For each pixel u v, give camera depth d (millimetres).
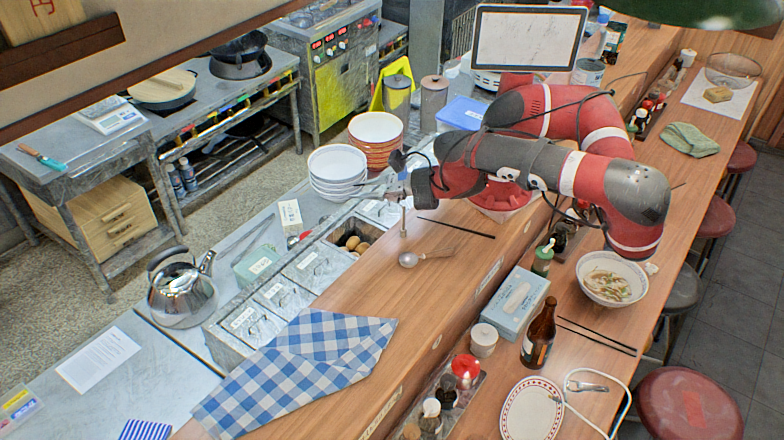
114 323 1599
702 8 586
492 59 1349
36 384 1454
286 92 3195
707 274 2866
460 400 1415
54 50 543
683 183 2086
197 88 2846
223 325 1409
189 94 2654
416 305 1351
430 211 1604
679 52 2865
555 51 1332
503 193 1582
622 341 1563
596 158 1026
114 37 587
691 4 589
